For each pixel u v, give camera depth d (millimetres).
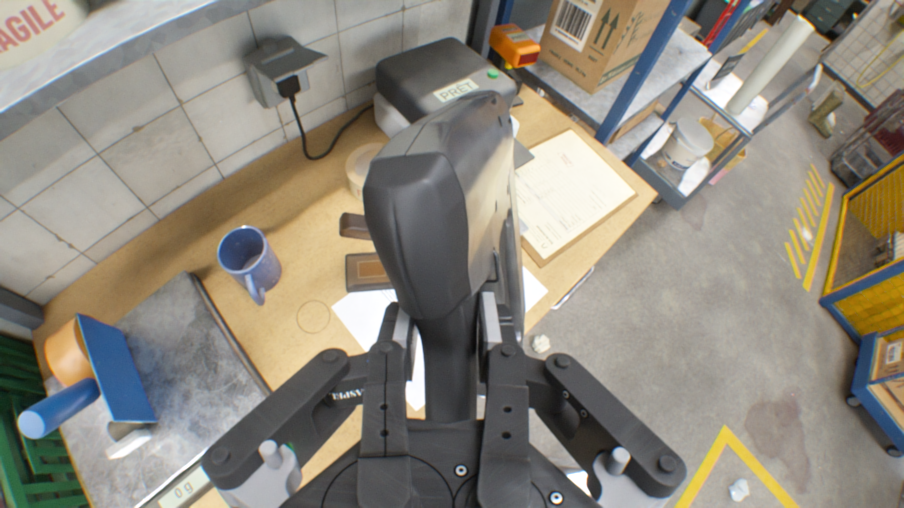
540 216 696
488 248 165
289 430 96
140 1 218
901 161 1866
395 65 615
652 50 619
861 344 1534
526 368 126
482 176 143
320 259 606
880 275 1400
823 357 1618
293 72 447
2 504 278
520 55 677
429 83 600
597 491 88
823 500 1241
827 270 1931
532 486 81
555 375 116
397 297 132
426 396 152
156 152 511
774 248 1934
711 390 1470
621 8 673
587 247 683
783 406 1461
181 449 398
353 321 565
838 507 1224
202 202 626
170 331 467
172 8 213
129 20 204
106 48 187
